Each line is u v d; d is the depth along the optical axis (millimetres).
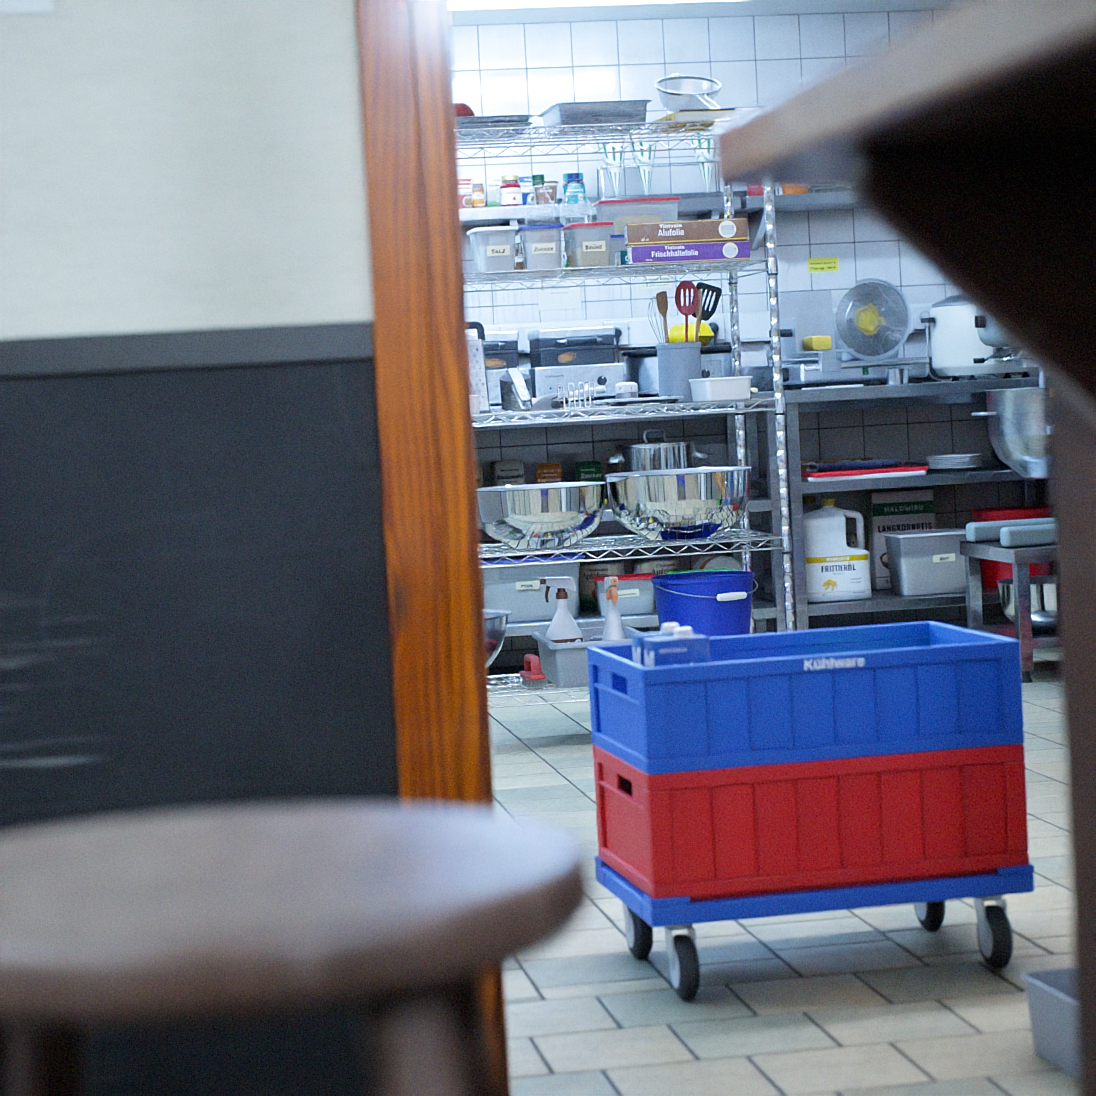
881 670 4025
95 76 2714
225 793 2770
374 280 2745
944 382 8568
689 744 3972
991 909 4089
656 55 9070
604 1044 3764
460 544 2779
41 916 1038
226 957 962
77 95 2712
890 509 9022
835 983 4065
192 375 2743
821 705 4009
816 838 4017
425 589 2769
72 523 2731
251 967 964
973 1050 3619
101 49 2713
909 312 8906
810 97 1452
